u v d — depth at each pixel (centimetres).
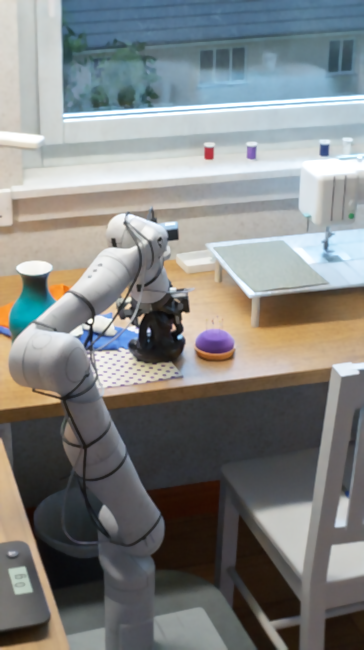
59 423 303.1
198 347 241.9
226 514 263.3
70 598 244.6
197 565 304.8
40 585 172.5
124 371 236.4
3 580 173.3
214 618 239.8
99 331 248.1
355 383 202.6
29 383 188.1
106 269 199.6
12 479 201.3
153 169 285.8
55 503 282.3
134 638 222.8
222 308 264.0
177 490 320.9
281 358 242.9
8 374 234.7
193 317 259.6
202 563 305.6
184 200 286.2
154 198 283.7
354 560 231.9
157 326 237.2
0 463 205.7
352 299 269.5
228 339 241.8
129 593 218.3
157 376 234.6
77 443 195.7
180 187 284.5
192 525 320.4
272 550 242.8
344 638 280.5
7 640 165.0
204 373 236.5
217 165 289.4
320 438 328.5
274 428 322.7
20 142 240.8
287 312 262.7
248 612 288.5
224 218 292.5
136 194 282.0
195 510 324.3
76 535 289.2
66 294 197.0
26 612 167.0
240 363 240.6
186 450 317.5
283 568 238.4
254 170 286.6
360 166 261.6
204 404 313.2
